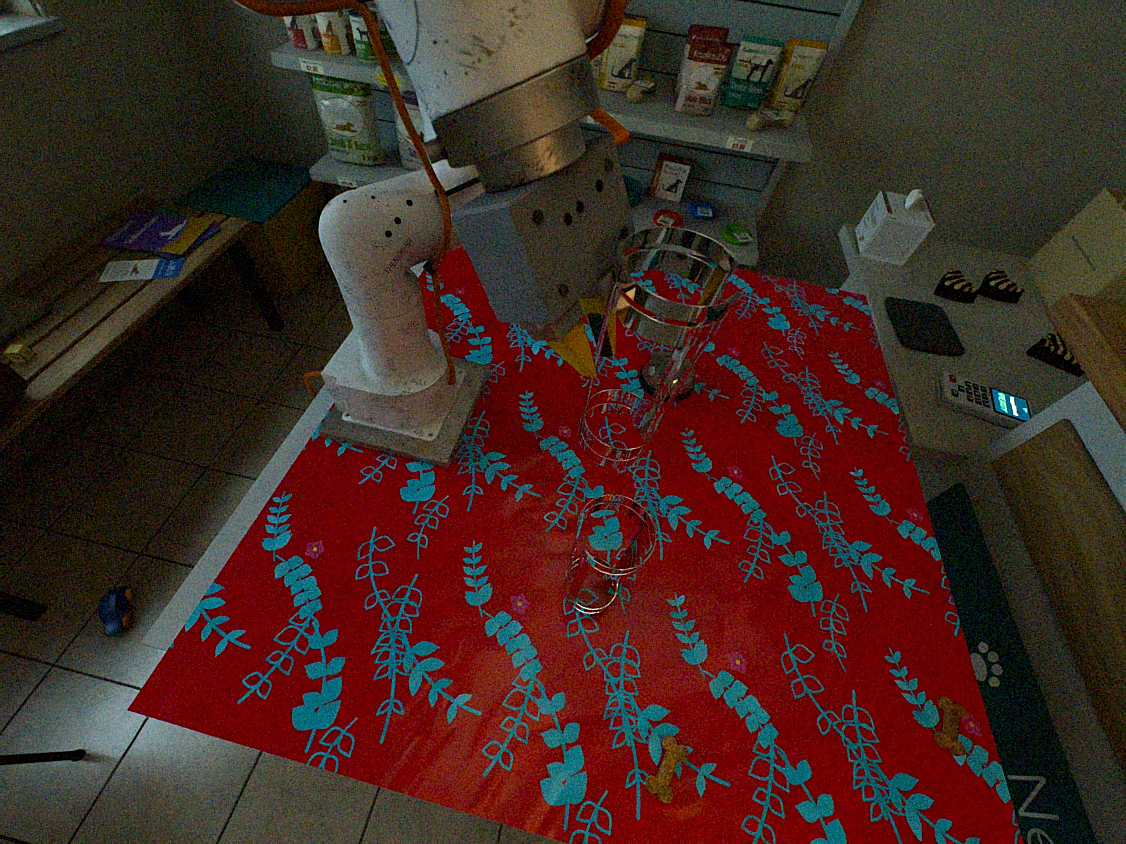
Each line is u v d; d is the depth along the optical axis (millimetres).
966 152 1497
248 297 2028
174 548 1372
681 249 1577
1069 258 1137
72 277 1374
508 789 408
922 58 1346
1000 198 1577
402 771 410
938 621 529
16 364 1172
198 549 1376
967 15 1261
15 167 1315
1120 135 1387
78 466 1499
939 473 914
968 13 1258
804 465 642
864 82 1415
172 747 1101
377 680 449
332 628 473
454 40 172
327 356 1864
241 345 1861
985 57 1317
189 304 1900
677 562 544
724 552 557
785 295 871
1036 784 621
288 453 590
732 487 612
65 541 1358
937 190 1597
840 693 476
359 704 436
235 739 413
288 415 1682
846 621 520
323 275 2156
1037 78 1328
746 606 521
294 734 419
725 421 677
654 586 525
